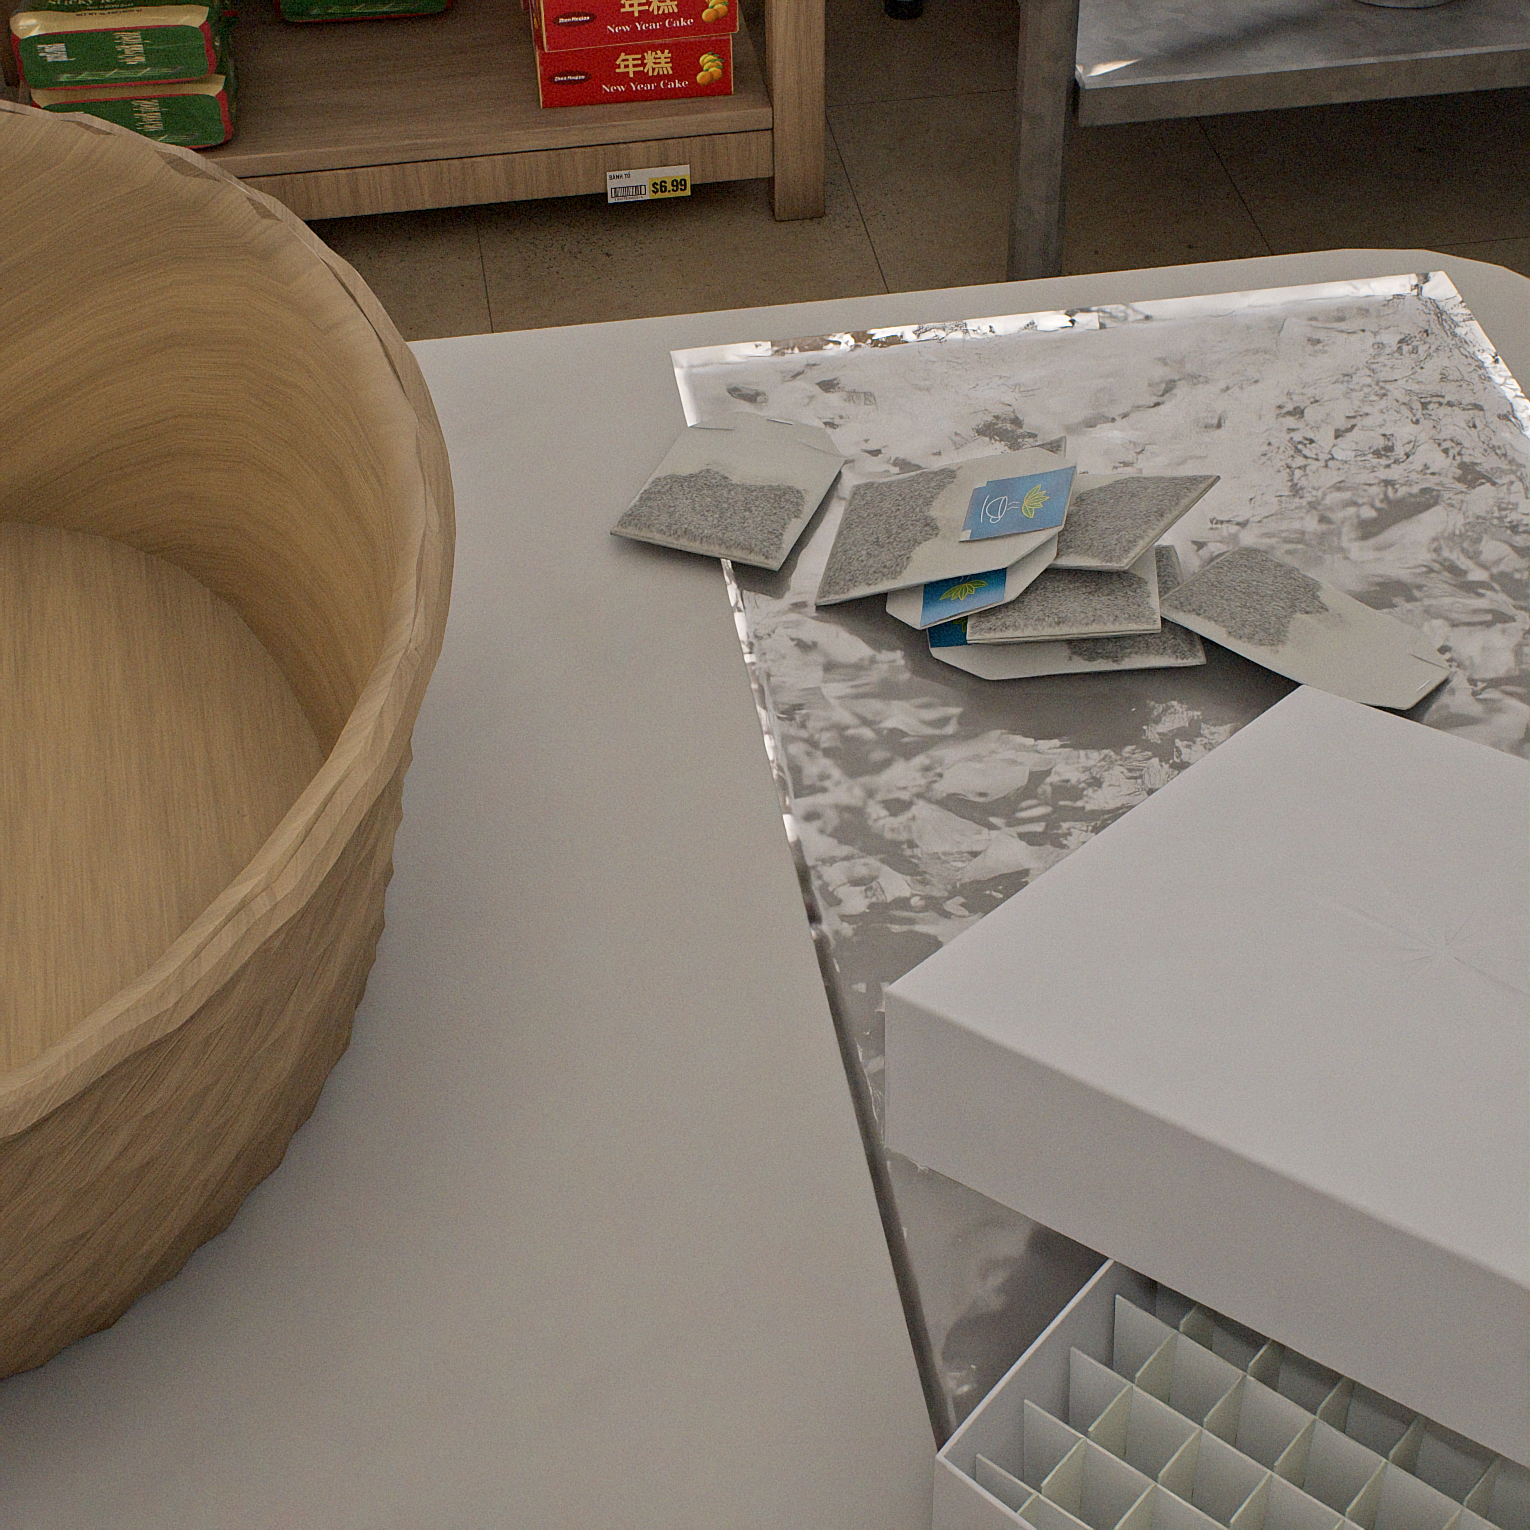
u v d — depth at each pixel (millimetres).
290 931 457
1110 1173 432
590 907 575
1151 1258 433
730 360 727
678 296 2074
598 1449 476
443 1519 466
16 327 644
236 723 610
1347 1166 407
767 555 654
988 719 617
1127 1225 434
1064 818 593
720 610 649
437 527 508
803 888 578
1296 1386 456
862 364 725
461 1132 530
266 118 2086
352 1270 505
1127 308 743
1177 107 1924
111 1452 477
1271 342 729
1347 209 2154
